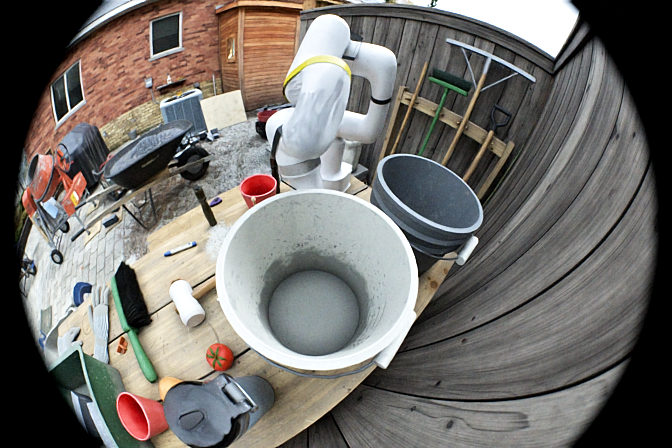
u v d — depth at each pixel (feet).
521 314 0.521
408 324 0.777
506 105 2.454
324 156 1.847
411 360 1.235
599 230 0.231
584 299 0.211
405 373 1.098
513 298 0.657
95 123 4.962
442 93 3.393
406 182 1.642
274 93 11.490
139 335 0.865
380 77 1.055
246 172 6.478
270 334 0.987
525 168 1.739
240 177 6.304
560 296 0.341
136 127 8.451
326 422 1.160
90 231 3.436
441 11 2.012
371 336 0.749
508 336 0.504
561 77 0.829
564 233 0.478
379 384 1.266
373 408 0.915
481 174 3.664
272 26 7.541
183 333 1.022
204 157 5.739
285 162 0.978
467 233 0.966
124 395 0.355
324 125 0.795
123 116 6.944
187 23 5.809
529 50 1.301
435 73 2.916
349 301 1.408
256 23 6.795
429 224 0.954
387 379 1.246
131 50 3.981
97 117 4.878
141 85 6.710
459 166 4.021
